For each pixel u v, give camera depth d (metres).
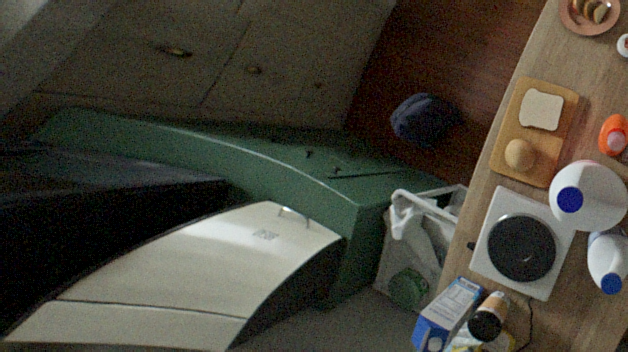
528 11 1.707
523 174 0.736
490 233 0.683
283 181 0.795
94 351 0.636
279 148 0.916
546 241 0.675
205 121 0.938
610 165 0.752
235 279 0.621
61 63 0.819
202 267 0.627
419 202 0.914
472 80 1.684
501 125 0.756
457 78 1.685
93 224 0.663
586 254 0.739
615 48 0.768
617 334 0.726
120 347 0.642
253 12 0.996
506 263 0.672
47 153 0.745
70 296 0.609
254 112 1.099
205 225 0.678
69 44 0.801
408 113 1.270
